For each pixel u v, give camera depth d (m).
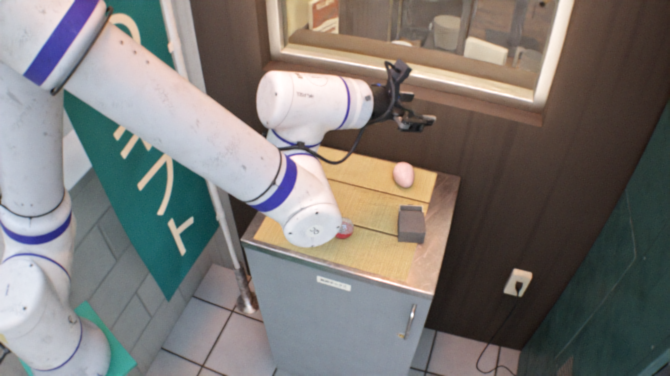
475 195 1.349
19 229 0.701
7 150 0.608
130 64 0.484
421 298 1.069
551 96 1.058
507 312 1.691
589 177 1.157
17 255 0.727
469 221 1.431
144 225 1.166
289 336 1.472
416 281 1.056
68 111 0.814
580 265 1.329
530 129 1.131
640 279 0.859
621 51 0.893
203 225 1.488
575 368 1.095
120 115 0.508
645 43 0.854
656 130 0.928
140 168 1.098
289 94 0.732
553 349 1.350
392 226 1.176
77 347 0.771
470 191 1.346
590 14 0.869
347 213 1.208
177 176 1.267
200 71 1.376
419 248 1.126
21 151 0.615
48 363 0.714
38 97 0.578
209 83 1.399
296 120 0.760
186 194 1.338
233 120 0.613
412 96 0.975
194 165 0.597
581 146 1.105
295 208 0.704
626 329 0.857
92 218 1.303
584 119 1.050
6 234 0.717
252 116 1.436
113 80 0.474
